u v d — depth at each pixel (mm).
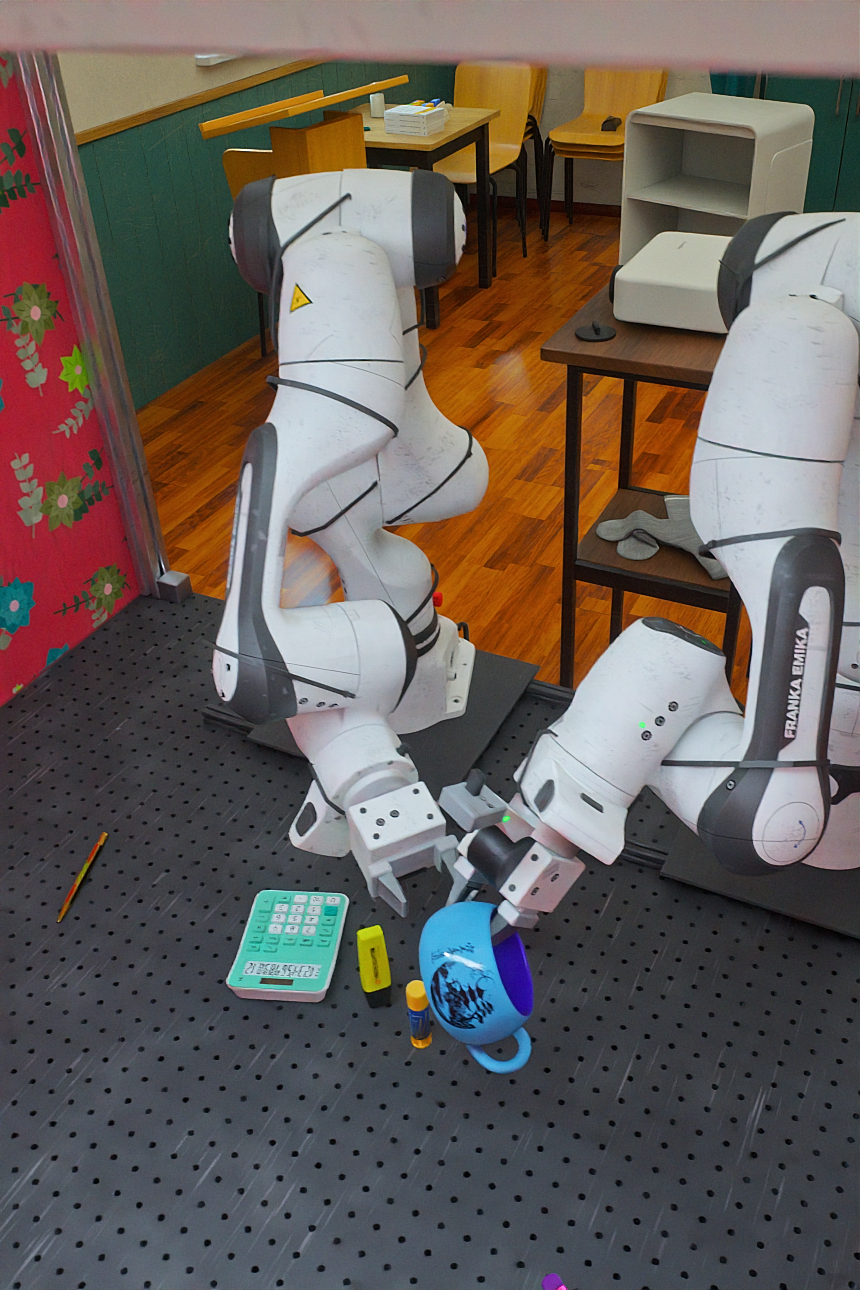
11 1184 1003
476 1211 964
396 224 984
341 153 3357
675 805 878
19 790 1429
